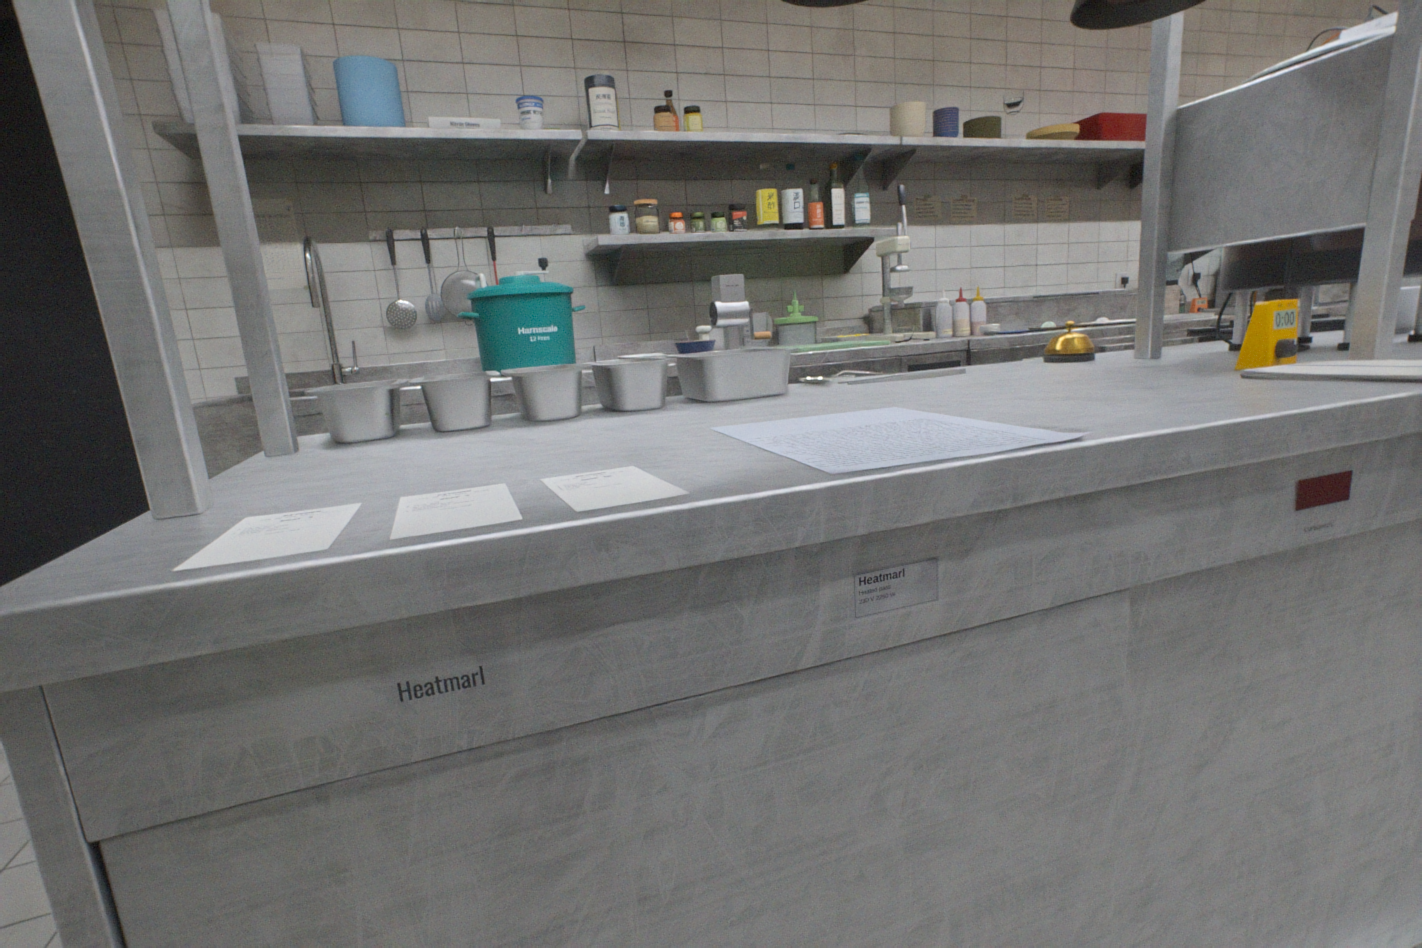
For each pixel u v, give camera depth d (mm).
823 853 522
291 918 402
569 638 424
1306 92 948
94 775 354
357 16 2395
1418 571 761
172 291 2359
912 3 3046
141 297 463
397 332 2607
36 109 2245
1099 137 3156
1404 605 764
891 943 562
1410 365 762
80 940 365
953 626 520
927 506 481
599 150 2580
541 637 418
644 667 443
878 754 523
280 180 2404
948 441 556
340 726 388
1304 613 710
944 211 3276
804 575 470
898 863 549
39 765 345
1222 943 762
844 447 563
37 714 341
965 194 3297
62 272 2332
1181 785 693
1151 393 758
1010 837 586
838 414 762
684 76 2784
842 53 2981
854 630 491
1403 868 856
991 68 3227
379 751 398
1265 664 704
